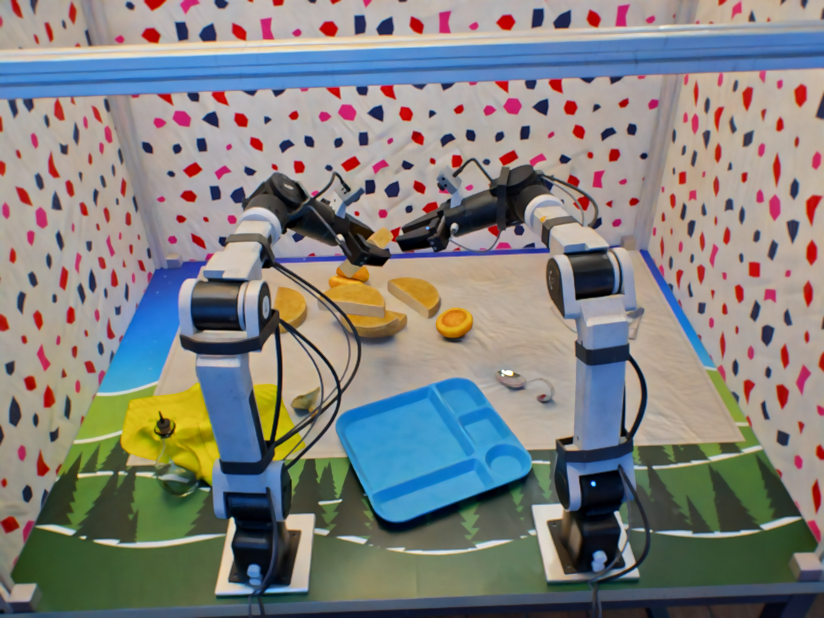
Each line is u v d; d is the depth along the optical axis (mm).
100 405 1297
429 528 1060
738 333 1236
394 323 1391
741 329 1225
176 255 1666
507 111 1493
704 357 1357
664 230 1562
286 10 1362
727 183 1256
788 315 1075
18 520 1042
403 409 1261
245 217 928
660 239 1588
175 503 1111
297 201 1000
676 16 1378
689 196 1421
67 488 1142
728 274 1266
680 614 1827
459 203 1109
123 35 1382
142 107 1468
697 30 548
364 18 1375
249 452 869
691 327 1433
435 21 1381
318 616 1008
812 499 1030
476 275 1608
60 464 1175
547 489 1112
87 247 1308
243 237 881
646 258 1646
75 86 543
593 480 924
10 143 1060
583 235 895
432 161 1556
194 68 544
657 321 1450
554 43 533
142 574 1011
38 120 1146
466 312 1423
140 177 1529
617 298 854
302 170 1561
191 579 1002
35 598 969
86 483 1149
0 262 1021
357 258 1068
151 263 1643
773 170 1101
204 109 1474
